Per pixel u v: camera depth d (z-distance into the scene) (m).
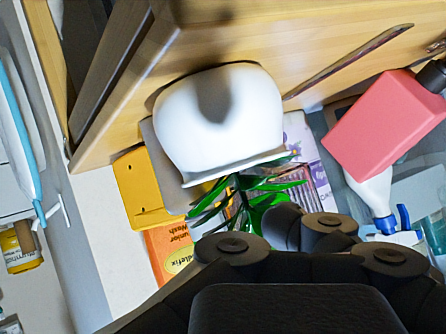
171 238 0.479
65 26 0.576
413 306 0.077
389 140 0.477
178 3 0.160
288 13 0.186
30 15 0.501
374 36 0.279
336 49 0.282
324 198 0.576
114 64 0.279
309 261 0.086
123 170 0.427
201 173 0.225
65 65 0.510
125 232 0.565
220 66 0.224
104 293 0.542
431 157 2.334
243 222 0.264
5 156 1.160
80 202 0.545
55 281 1.413
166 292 0.077
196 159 0.223
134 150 0.416
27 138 0.543
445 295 0.075
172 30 0.165
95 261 0.541
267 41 0.212
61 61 0.508
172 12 0.161
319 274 0.084
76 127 0.455
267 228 0.146
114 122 0.288
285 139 0.564
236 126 0.215
